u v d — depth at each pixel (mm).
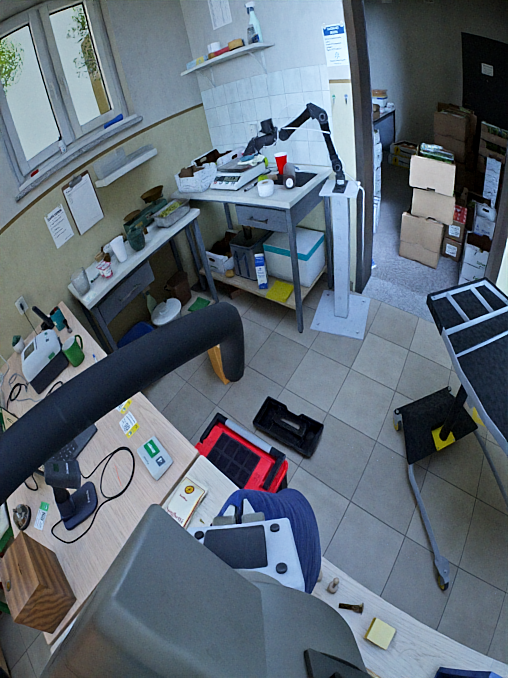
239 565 122
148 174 1971
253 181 1835
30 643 979
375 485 1299
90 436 884
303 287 2069
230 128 2106
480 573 844
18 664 870
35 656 930
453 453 1250
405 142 3994
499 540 884
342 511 1270
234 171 1810
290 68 1487
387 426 1475
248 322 2287
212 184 1894
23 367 1028
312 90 1499
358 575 1064
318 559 386
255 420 1663
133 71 1547
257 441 1249
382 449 1404
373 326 1954
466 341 810
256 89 1739
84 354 1205
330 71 1344
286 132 1399
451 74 2875
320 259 2087
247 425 1711
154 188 1991
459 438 1200
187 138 2125
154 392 2054
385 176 3721
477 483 1103
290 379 1848
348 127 1505
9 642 954
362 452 1428
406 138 4186
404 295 2072
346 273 1828
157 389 2066
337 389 1713
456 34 2367
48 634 483
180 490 687
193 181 1935
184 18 1622
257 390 1856
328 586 501
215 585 54
